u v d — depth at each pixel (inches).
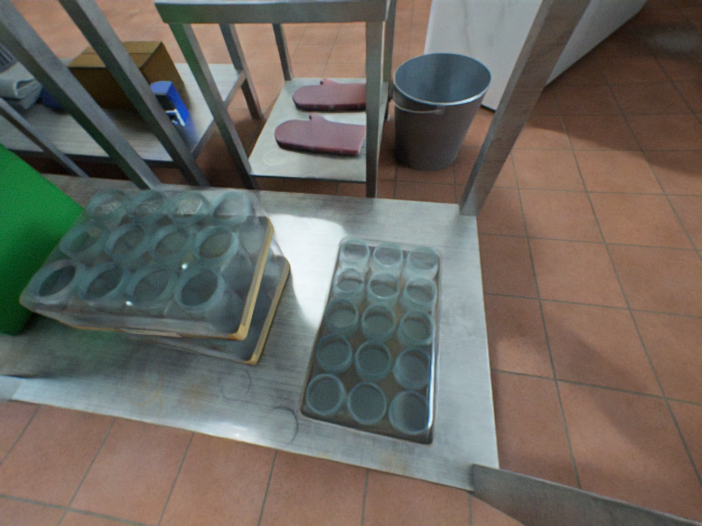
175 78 40.96
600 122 42.87
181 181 43.53
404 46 59.17
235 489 23.80
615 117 43.12
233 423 19.19
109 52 24.11
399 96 34.03
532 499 11.04
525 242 33.59
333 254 25.41
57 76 21.95
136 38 70.34
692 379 25.52
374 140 27.45
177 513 23.36
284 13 20.01
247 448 25.19
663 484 22.25
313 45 62.47
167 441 25.96
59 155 33.46
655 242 32.33
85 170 46.48
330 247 25.81
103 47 23.87
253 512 22.97
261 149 36.52
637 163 38.31
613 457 23.15
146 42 38.50
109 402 20.51
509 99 17.50
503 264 32.37
